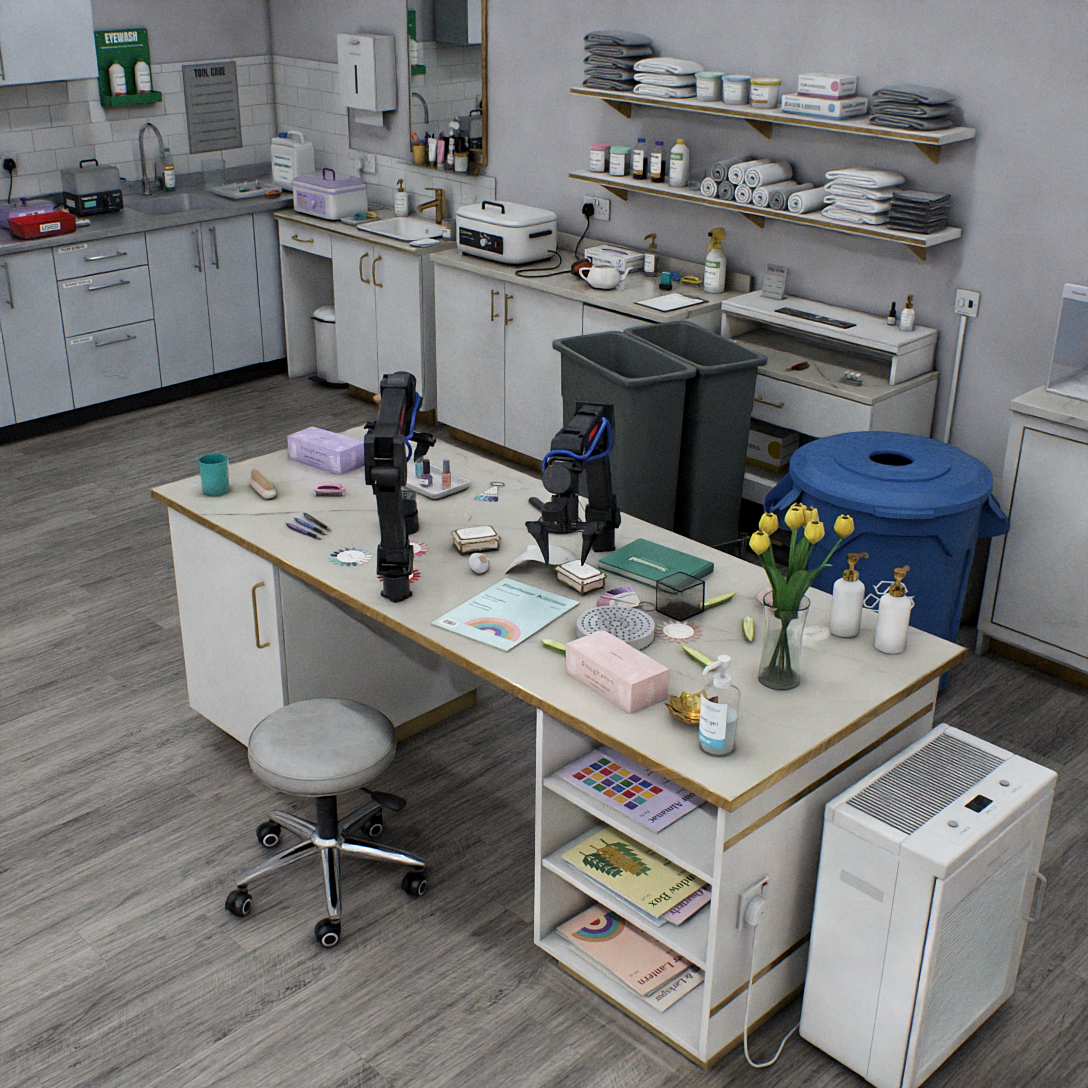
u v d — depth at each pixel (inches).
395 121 261.84
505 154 243.45
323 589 131.10
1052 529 166.43
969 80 179.03
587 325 214.36
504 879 138.90
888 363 197.07
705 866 107.36
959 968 111.84
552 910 125.18
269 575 139.41
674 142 216.09
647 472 180.53
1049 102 172.47
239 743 160.70
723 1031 113.75
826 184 198.78
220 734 162.38
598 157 219.21
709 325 208.82
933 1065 114.33
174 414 260.74
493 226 226.07
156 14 263.48
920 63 183.15
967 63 178.55
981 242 184.39
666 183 212.53
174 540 152.12
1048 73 171.51
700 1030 115.49
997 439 191.21
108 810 148.91
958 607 165.62
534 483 152.56
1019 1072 116.56
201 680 157.52
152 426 254.88
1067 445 161.91
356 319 258.30
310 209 261.94
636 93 208.82
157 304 256.17
